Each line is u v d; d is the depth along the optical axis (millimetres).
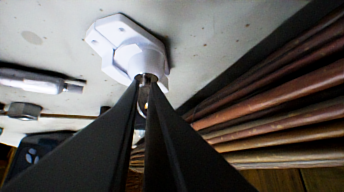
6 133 323
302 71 99
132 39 109
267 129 105
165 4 94
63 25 103
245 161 135
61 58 132
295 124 91
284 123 95
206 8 98
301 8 102
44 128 306
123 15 98
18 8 91
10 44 115
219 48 133
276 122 99
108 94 200
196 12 100
